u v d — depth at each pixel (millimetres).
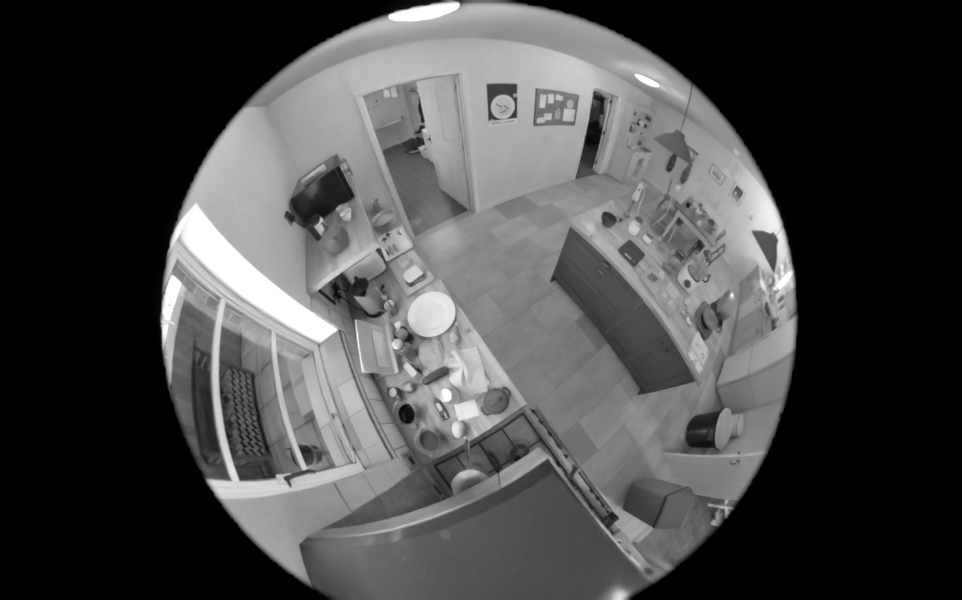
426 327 1123
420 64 731
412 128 4474
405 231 1459
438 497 734
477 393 973
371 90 777
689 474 897
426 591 70
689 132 1314
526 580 75
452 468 862
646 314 1225
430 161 3726
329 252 775
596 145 4106
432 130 2039
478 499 186
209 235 172
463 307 2188
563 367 1873
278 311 590
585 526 126
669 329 1018
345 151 1171
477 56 797
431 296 1182
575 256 1656
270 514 92
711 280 2157
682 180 2415
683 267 1121
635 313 1322
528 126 1851
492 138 1849
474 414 935
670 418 1489
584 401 1723
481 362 1032
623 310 1435
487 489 201
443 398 874
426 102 1612
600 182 3177
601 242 1320
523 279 2284
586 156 3748
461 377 990
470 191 2469
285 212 703
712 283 2131
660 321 1074
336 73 429
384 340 1073
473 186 2358
